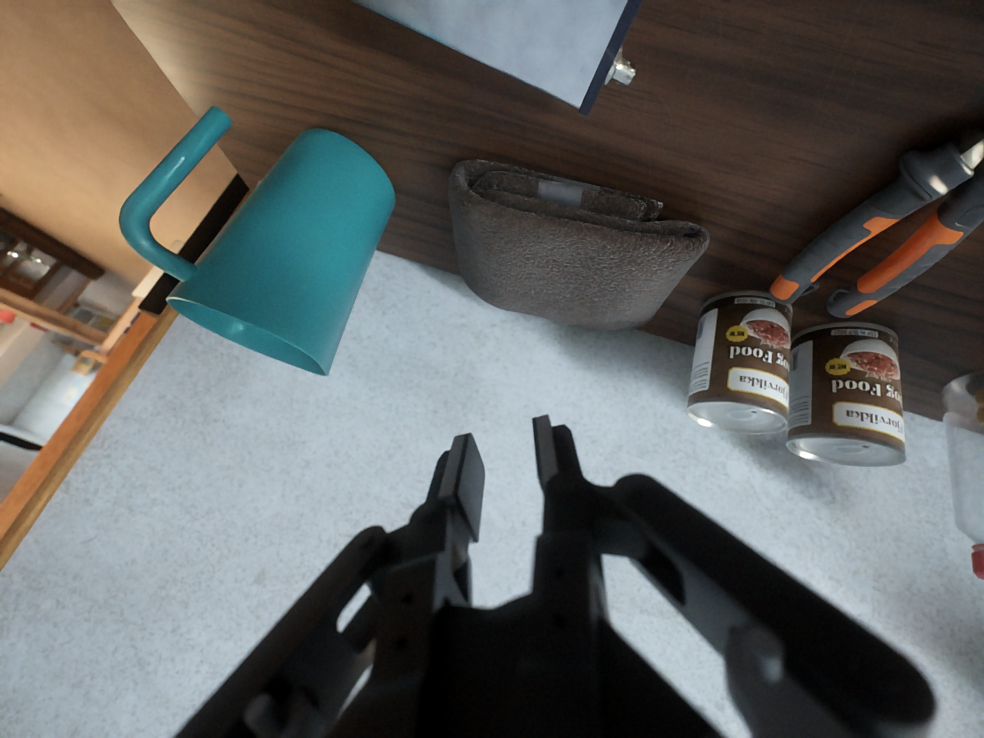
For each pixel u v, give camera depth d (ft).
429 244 1.357
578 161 0.864
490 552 1.218
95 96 4.668
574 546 0.259
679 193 0.859
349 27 0.748
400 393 1.381
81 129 5.430
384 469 1.288
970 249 0.771
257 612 1.130
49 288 12.373
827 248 0.784
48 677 1.053
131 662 1.074
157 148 5.278
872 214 0.700
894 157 0.664
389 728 0.186
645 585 1.209
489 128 0.857
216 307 0.784
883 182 0.706
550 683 0.183
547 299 1.196
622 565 1.226
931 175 0.613
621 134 0.776
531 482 1.299
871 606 1.223
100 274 12.508
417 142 0.956
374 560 0.331
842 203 0.765
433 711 0.205
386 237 1.402
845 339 1.047
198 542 1.185
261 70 0.904
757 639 0.195
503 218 0.913
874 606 1.223
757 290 1.062
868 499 1.339
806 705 0.185
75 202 8.041
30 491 5.743
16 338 11.783
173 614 1.118
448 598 0.285
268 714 0.237
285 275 0.859
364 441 1.316
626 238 0.870
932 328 0.992
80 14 3.630
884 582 1.249
